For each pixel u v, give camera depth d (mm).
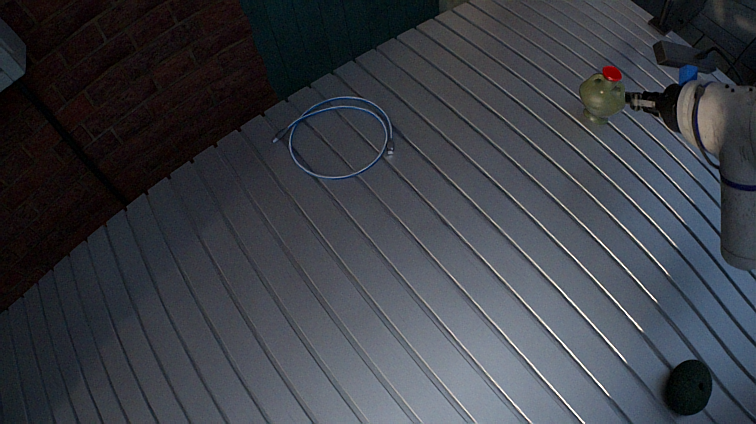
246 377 606
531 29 927
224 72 1130
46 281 710
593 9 966
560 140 766
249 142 839
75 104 866
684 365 506
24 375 610
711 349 540
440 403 568
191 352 629
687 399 470
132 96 979
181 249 721
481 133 790
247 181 778
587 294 622
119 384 603
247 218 740
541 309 620
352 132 811
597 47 889
